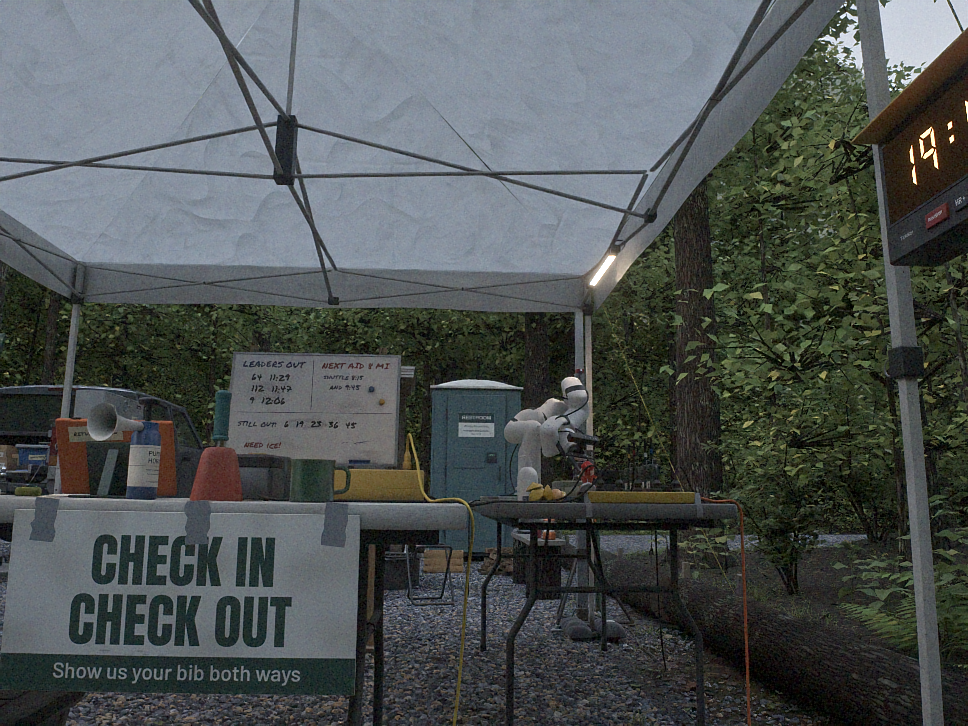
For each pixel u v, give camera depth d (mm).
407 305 4452
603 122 2923
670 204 2993
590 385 4374
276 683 1263
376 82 3515
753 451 6173
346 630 1286
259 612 1282
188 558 1291
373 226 4160
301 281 4439
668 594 4413
